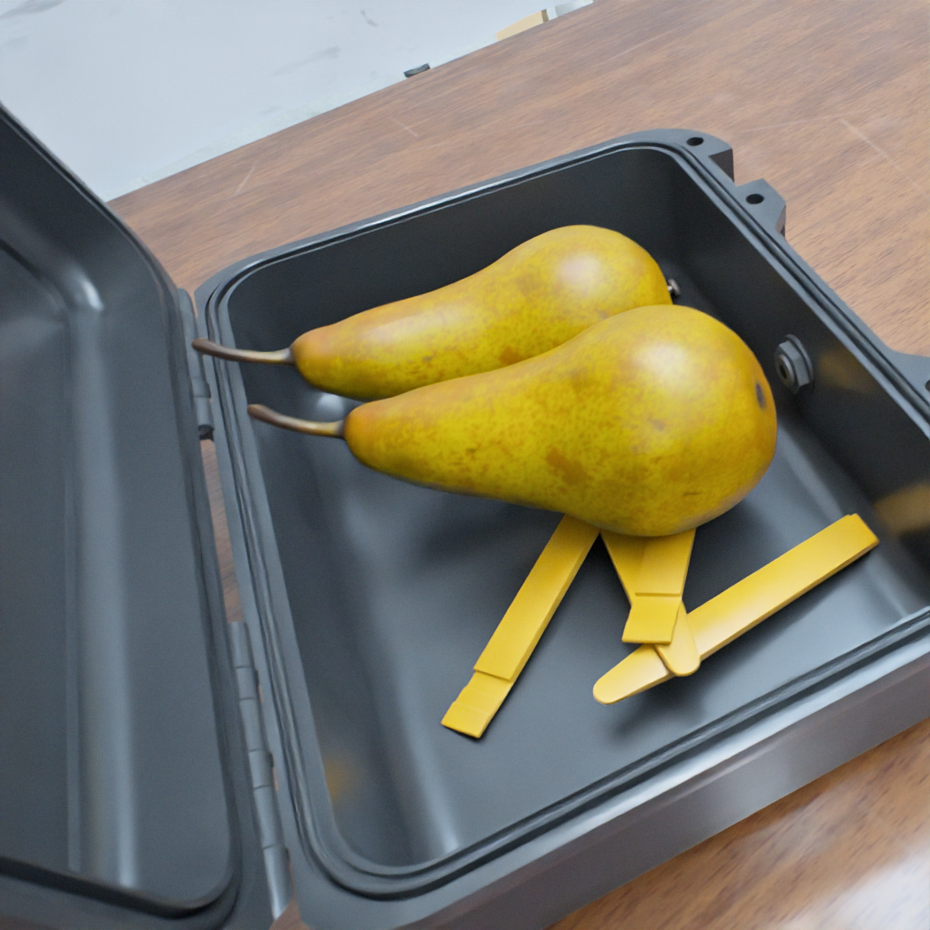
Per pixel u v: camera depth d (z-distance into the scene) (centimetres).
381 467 31.2
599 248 34.8
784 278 34.5
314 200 53.2
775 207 37.6
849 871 26.9
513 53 64.0
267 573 27.3
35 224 32.7
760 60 60.8
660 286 35.8
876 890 26.5
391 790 27.8
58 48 50.7
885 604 32.4
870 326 42.6
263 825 21.6
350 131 58.3
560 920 26.6
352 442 31.1
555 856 21.4
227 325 34.9
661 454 29.0
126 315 33.8
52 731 21.6
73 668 23.2
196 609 24.6
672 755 22.4
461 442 30.5
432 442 30.5
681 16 66.1
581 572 34.2
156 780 21.7
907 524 32.1
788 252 35.5
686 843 26.7
